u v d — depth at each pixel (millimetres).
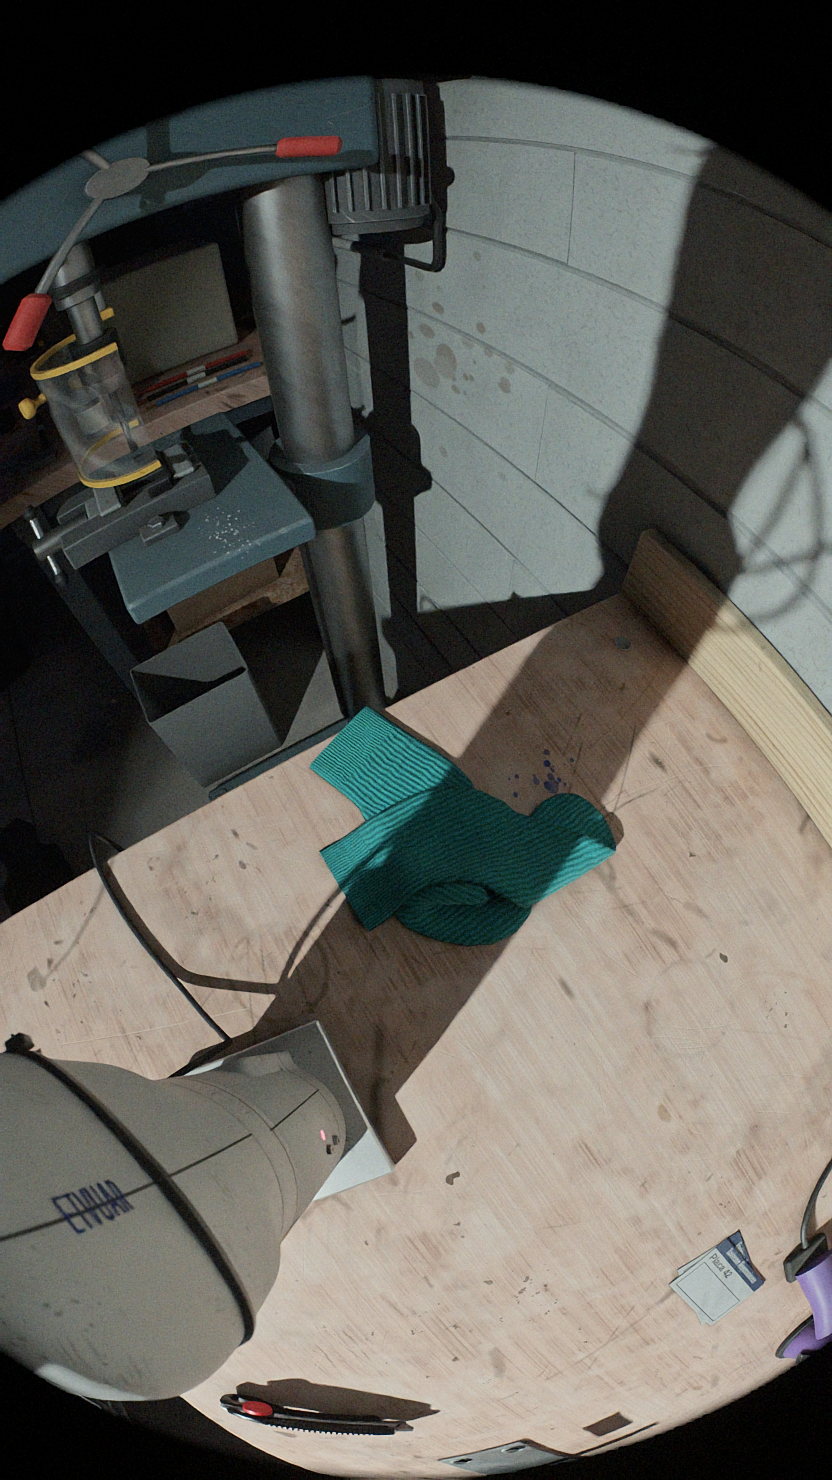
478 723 456
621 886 398
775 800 419
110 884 409
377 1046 359
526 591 705
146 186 198
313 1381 235
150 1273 69
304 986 377
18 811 1421
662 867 402
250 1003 372
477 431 595
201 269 703
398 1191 315
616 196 224
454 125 238
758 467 312
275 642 1614
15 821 1327
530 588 692
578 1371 231
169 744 1209
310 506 632
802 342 210
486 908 390
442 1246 296
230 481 558
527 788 432
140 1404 593
